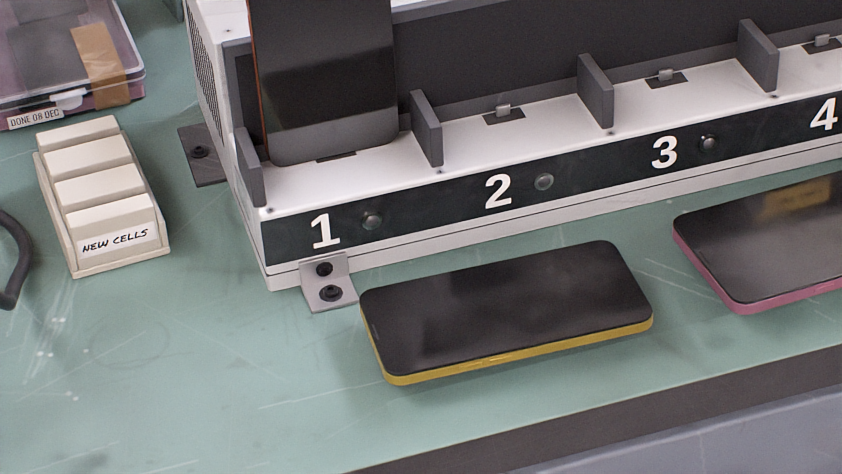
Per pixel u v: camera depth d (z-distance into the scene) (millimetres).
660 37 911
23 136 1003
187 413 812
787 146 927
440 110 896
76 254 886
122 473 783
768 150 924
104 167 922
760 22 926
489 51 883
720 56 932
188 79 1043
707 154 912
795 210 876
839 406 885
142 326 863
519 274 847
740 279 835
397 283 847
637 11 896
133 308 875
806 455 902
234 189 929
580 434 811
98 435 803
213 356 843
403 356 804
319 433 797
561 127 894
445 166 871
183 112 1015
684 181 919
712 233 864
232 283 887
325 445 790
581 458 852
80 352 850
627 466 862
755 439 881
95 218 879
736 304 824
